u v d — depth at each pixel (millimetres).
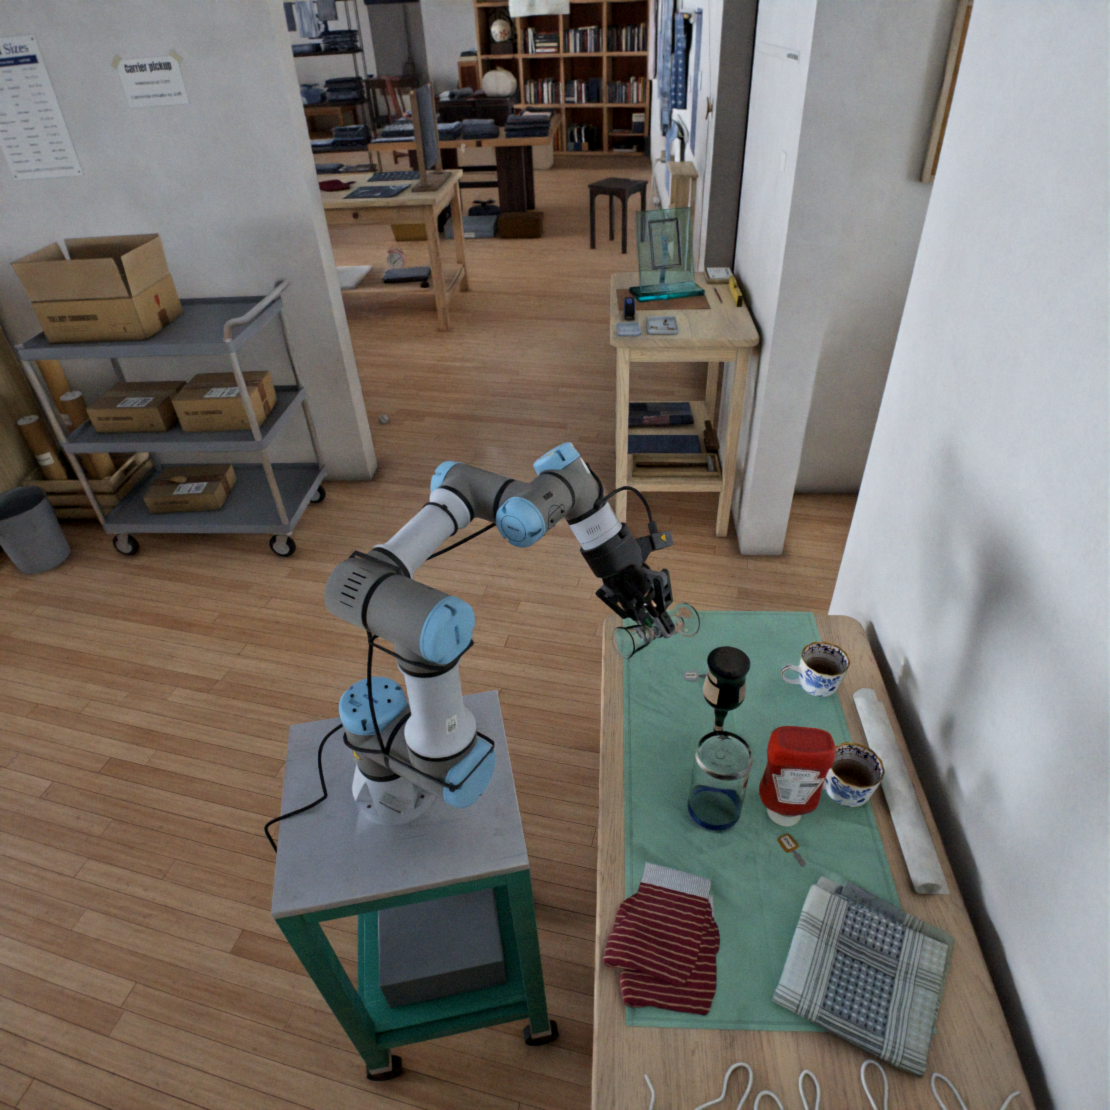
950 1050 782
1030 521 823
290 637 2435
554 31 9139
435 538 908
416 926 1342
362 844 1030
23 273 2200
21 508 2790
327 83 7875
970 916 941
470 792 929
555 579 2633
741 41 3217
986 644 921
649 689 1222
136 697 2238
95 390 3004
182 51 2230
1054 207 768
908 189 2292
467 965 1283
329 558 2774
